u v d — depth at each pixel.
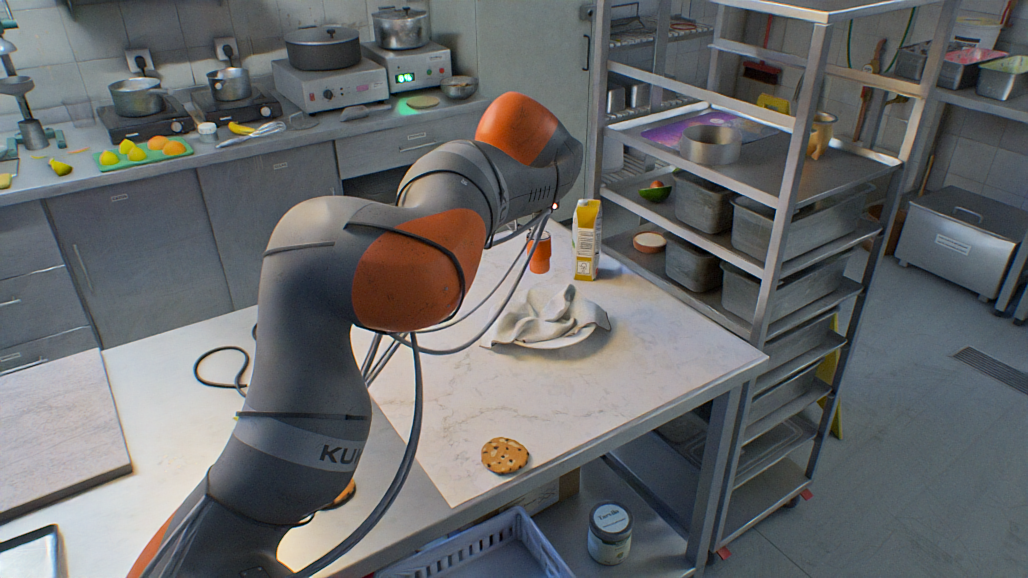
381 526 1.100
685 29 3.795
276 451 0.692
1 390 1.356
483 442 1.255
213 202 2.593
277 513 0.709
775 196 1.454
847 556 2.103
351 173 2.844
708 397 1.399
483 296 1.669
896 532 2.176
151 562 0.653
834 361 2.355
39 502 1.134
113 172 2.343
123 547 1.070
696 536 1.765
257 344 0.742
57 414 1.296
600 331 1.544
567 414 1.316
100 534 1.091
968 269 3.277
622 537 1.767
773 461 1.997
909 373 2.838
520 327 1.467
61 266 2.407
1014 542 2.142
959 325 3.123
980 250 3.206
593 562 1.828
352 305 0.724
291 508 0.710
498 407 1.334
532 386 1.386
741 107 1.448
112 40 2.769
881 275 3.495
